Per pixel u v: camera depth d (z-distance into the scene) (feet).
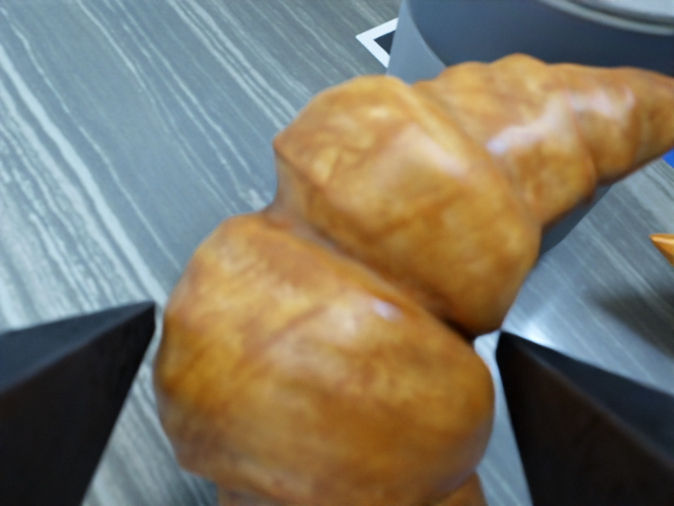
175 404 0.275
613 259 0.739
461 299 0.272
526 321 0.681
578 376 0.246
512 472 0.593
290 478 0.260
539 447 0.259
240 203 0.720
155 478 0.555
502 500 0.578
